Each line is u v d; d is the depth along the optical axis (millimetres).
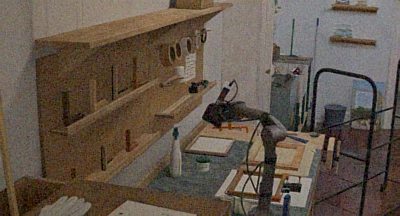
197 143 3256
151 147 2790
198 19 3317
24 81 1631
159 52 2608
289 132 3483
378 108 6557
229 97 4110
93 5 2020
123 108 2352
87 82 2004
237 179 2694
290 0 6627
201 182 2707
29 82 1659
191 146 3203
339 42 6585
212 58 3802
